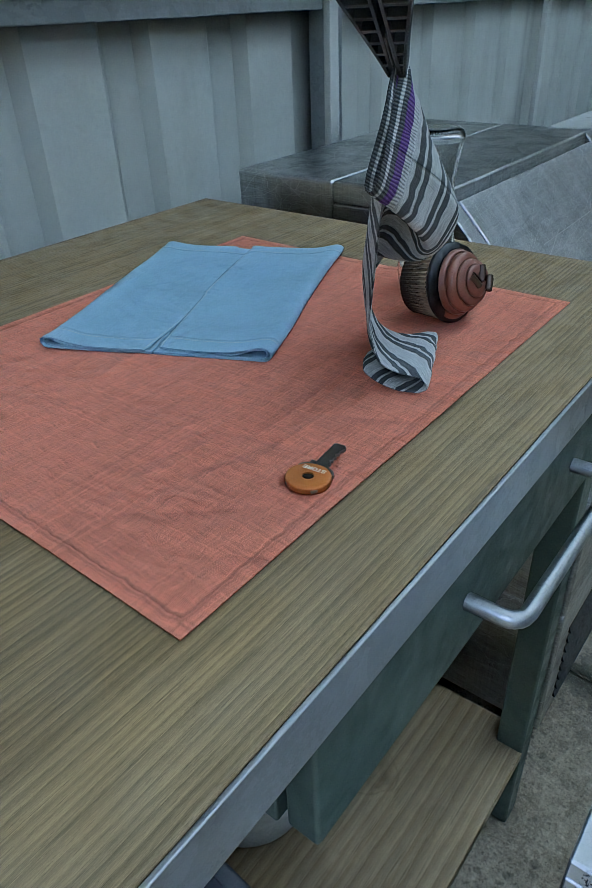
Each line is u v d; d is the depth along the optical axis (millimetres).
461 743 1033
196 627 305
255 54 1051
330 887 872
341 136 1213
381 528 358
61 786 245
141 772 248
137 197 981
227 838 250
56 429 452
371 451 416
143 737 260
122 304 627
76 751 256
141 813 236
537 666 916
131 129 939
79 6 781
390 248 505
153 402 478
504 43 1676
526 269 684
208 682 280
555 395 469
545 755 1216
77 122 856
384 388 483
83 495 389
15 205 843
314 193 944
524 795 1157
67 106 839
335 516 367
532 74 1845
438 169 436
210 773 247
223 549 346
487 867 1064
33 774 249
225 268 703
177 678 282
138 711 270
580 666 1373
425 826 931
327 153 1081
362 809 954
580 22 2024
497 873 1056
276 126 1135
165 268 710
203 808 237
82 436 443
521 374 496
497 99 1742
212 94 1030
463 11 1505
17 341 577
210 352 533
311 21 1113
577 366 504
